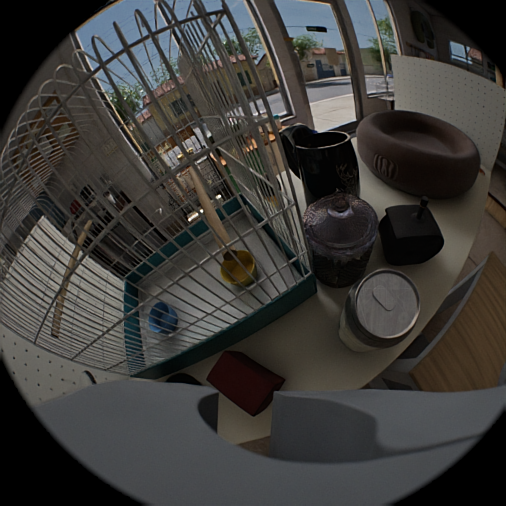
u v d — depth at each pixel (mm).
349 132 2065
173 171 69
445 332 163
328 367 180
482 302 137
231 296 277
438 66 160
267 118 73
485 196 200
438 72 180
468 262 664
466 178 178
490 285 139
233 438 140
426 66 203
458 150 232
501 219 570
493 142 153
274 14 667
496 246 561
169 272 357
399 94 397
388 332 95
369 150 301
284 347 214
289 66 1168
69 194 901
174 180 71
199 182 209
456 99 197
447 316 588
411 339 159
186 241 351
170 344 251
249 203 324
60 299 97
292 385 179
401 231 178
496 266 144
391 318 99
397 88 383
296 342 214
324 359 189
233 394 149
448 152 266
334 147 203
